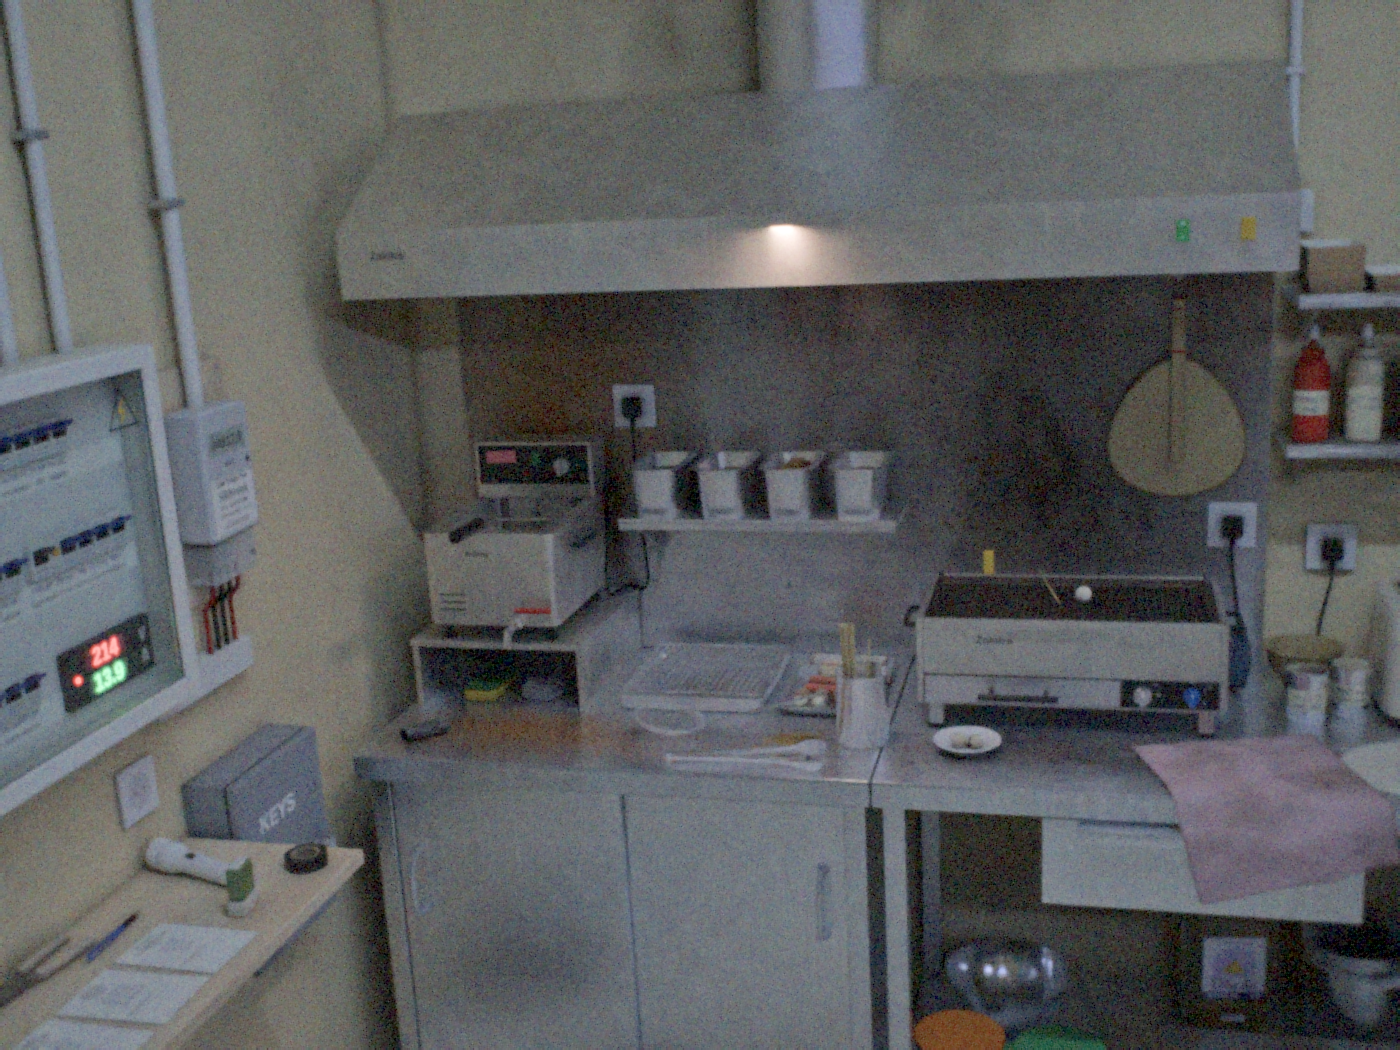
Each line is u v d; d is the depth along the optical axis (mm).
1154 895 2377
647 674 2976
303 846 2255
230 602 2433
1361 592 2779
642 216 2425
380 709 3000
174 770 2330
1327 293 2484
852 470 2764
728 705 2760
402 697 3094
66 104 2072
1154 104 2385
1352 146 2600
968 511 2916
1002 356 2827
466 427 3128
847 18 2567
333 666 2814
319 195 2747
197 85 2373
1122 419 2789
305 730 2547
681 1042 2716
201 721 2400
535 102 2930
